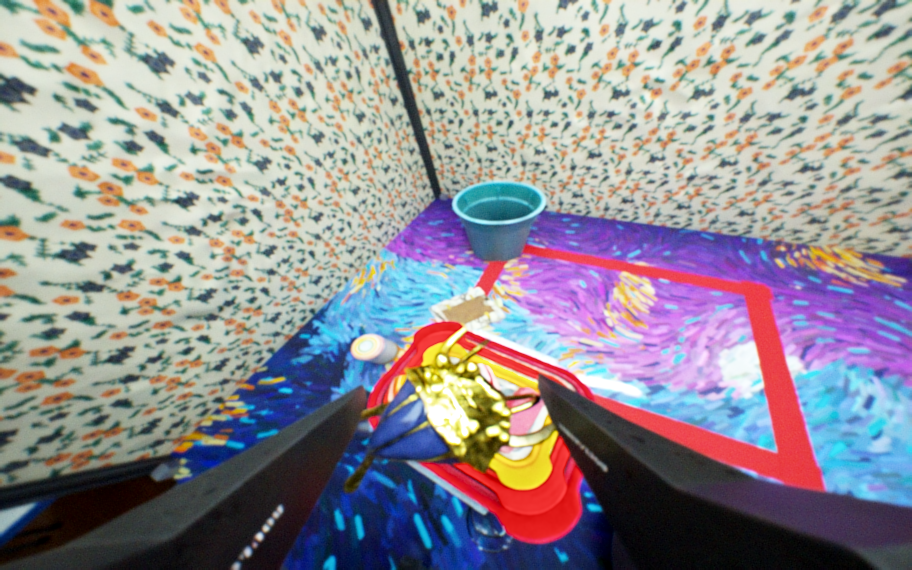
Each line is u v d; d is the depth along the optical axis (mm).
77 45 177
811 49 268
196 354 317
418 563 245
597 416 63
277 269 370
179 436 336
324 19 303
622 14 289
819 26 254
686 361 353
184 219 260
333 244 444
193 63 226
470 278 491
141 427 295
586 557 241
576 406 69
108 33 185
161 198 240
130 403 277
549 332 400
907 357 331
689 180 437
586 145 440
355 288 501
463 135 502
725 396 320
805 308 389
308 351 416
